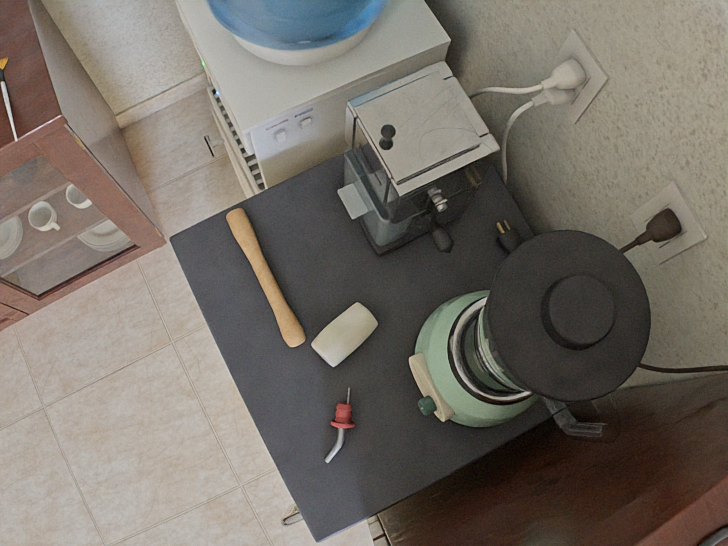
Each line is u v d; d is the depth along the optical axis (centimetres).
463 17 89.9
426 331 81.4
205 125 185.1
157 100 180.8
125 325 170.7
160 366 168.4
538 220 99.8
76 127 106.5
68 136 100.2
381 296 88.9
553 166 86.9
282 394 85.4
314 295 88.7
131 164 163.0
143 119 185.2
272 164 97.7
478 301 72.8
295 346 87.0
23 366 166.9
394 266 89.9
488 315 50.2
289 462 83.3
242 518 159.8
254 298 88.3
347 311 84.7
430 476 83.4
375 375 86.4
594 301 48.1
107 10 136.8
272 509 160.6
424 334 81.8
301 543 158.7
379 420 85.0
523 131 90.4
